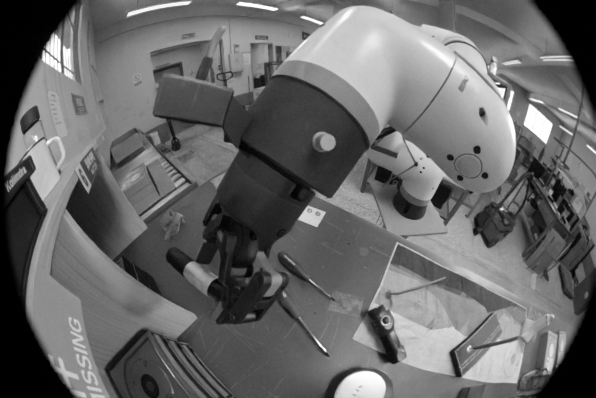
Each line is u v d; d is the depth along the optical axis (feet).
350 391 0.566
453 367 0.517
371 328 0.890
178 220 1.436
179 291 1.016
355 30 0.259
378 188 2.391
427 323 0.840
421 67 0.260
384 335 0.773
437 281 1.034
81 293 0.197
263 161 0.363
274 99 0.311
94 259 0.280
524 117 8.698
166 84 0.176
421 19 7.649
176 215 1.490
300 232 1.493
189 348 0.695
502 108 0.205
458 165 0.353
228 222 0.496
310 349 0.815
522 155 5.634
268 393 0.579
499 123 0.214
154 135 8.406
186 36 7.094
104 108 4.819
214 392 0.428
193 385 0.364
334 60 0.275
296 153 0.316
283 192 0.377
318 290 1.117
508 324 0.528
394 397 0.494
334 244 1.402
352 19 0.260
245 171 0.368
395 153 1.709
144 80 6.663
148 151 3.551
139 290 0.484
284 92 0.305
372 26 0.251
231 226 0.484
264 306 0.378
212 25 8.067
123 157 2.953
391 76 0.300
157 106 0.186
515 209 5.117
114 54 3.431
